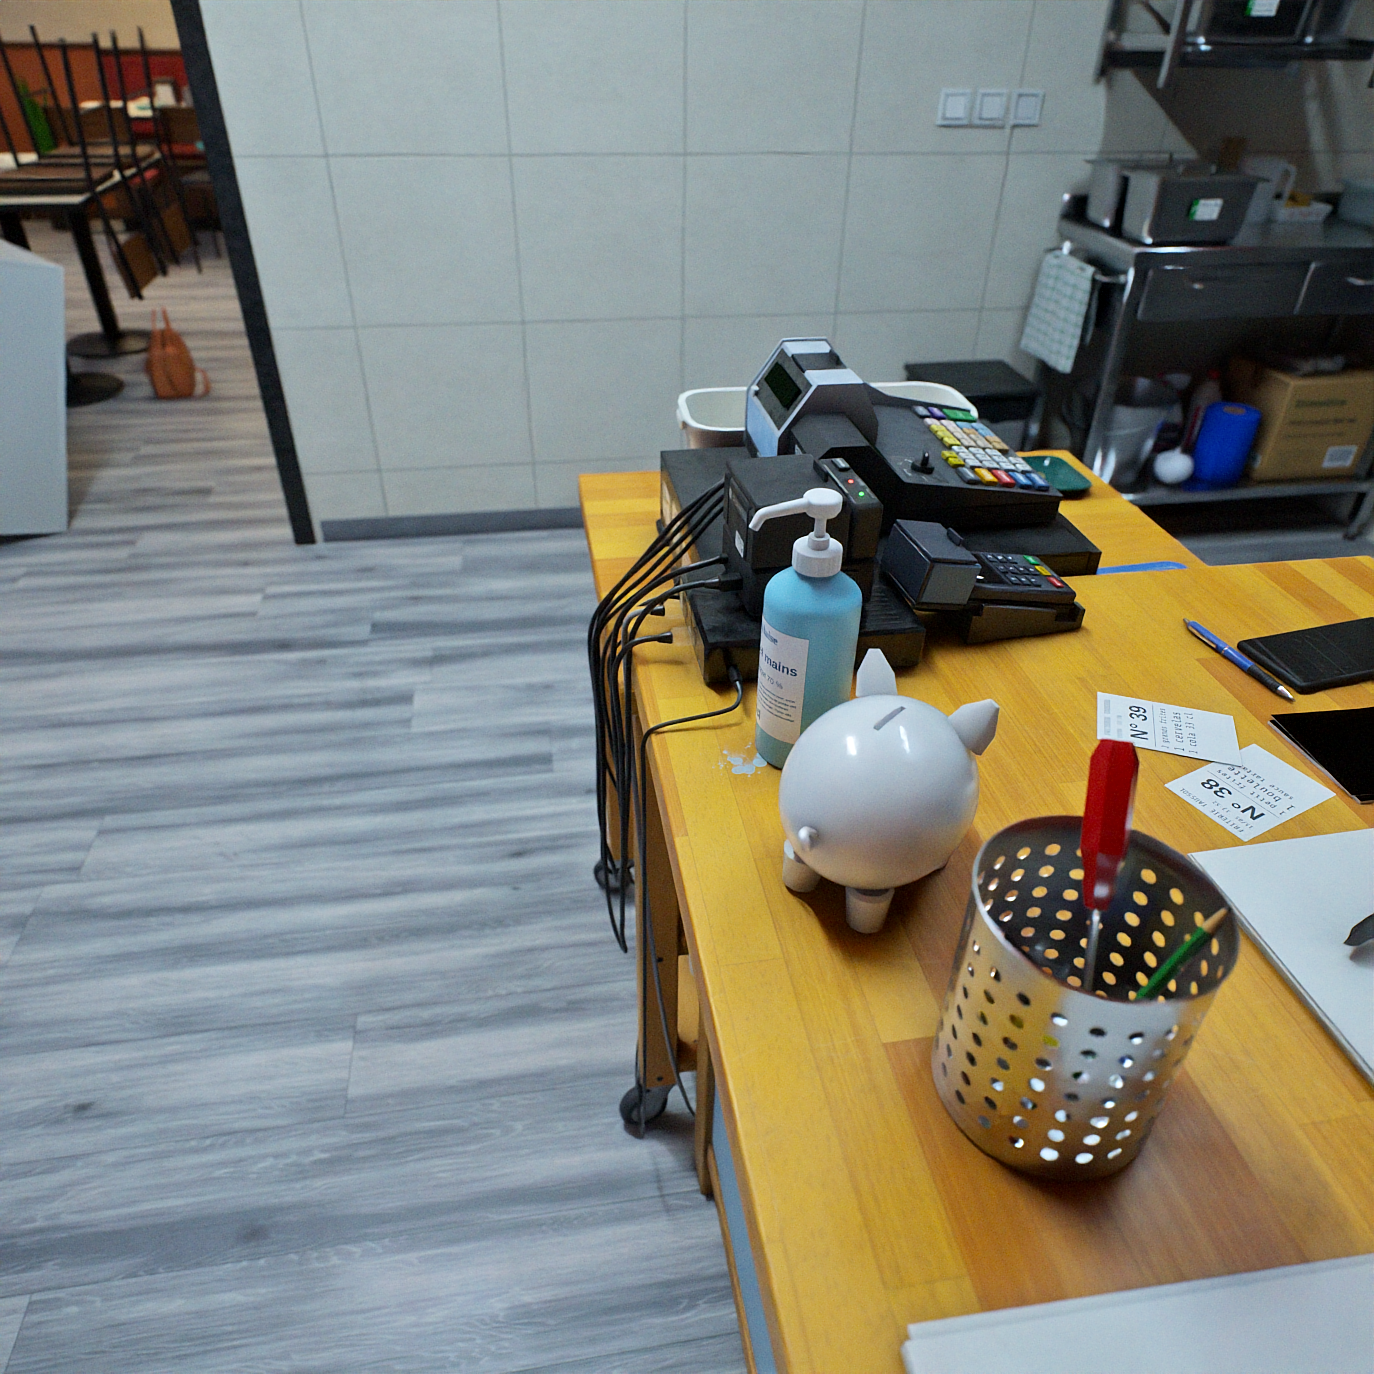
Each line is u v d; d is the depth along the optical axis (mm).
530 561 2967
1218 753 820
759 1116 552
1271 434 2969
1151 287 2580
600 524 1329
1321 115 2817
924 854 612
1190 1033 468
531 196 2603
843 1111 556
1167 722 855
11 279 2716
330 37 2344
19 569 2875
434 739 2269
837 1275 485
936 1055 565
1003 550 1058
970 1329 459
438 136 2493
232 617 2682
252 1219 1389
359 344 2738
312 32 2333
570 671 2500
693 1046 1436
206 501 3265
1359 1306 465
